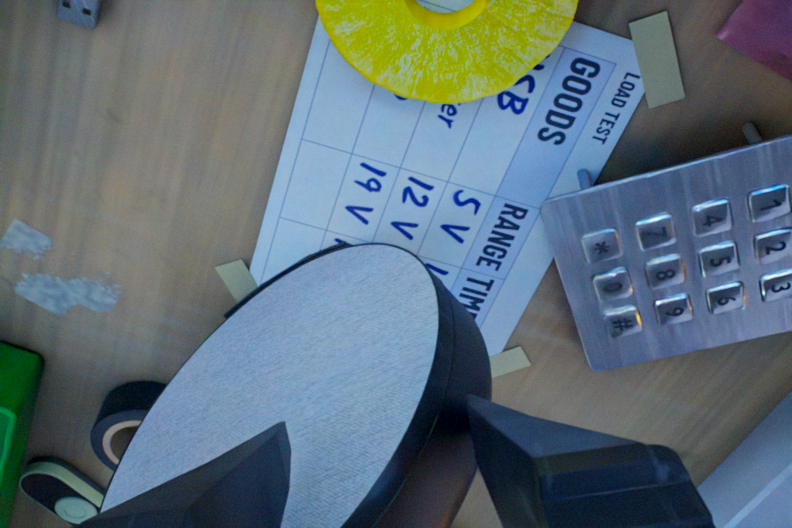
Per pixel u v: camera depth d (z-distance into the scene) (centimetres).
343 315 29.2
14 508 45.3
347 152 31.0
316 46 28.6
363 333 27.6
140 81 29.7
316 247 33.7
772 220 29.9
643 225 30.1
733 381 37.3
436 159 31.0
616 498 16.4
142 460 31.5
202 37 28.6
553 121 29.9
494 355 36.8
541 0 26.2
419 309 26.5
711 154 28.7
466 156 30.9
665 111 29.5
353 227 33.0
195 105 30.2
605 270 31.5
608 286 31.8
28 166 32.1
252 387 29.9
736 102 29.2
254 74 29.4
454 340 25.6
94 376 38.9
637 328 33.0
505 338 36.2
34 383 37.3
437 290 26.5
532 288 34.5
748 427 39.0
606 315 32.7
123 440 40.2
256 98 29.9
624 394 38.1
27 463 42.9
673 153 30.5
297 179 31.8
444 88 28.2
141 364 38.3
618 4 27.3
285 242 33.6
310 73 29.2
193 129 30.8
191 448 29.8
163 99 30.1
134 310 36.3
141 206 33.0
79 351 37.9
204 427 30.2
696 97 29.2
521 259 33.6
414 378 24.3
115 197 32.8
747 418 38.7
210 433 29.6
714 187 29.2
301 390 27.7
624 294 32.0
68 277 35.3
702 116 29.6
